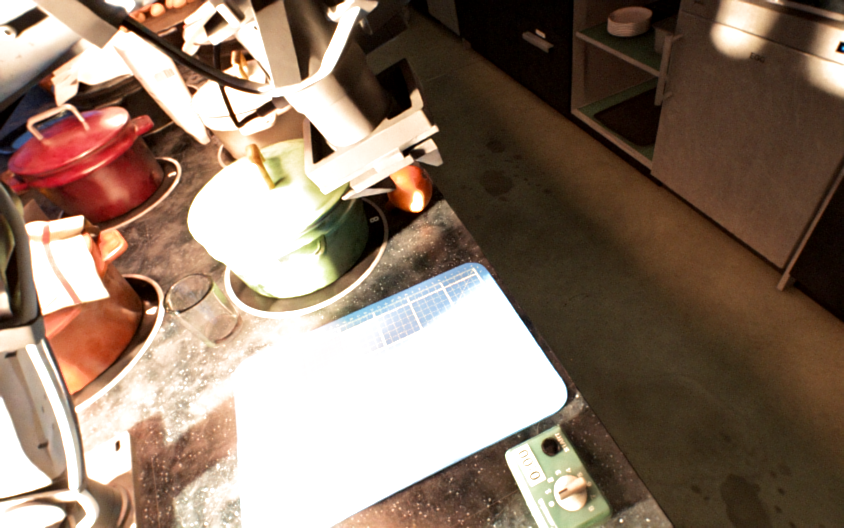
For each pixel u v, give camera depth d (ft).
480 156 7.714
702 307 4.982
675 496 3.827
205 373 1.954
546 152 7.439
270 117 2.799
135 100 3.554
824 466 3.772
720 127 4.727
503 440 1.522
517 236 6.259
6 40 0.684
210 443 1.722
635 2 6.608
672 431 4.179
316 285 2.121
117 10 0.723
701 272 5.293
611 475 1.389
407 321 1.926
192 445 1.730
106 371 2.064
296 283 2.065
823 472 3.745
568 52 6.732
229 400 1.837
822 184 3.961
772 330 4.653
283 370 1.875
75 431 1.148
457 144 8.098
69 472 1.331
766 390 4.267
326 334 1.961
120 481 1.648
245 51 3.611
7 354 1.005
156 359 2.062
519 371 1.671
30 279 0.949
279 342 1.993
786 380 4.294
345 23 0.846
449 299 1.963
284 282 2.045
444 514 1.403
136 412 1.884
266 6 0.798
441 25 12.156
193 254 2.543
